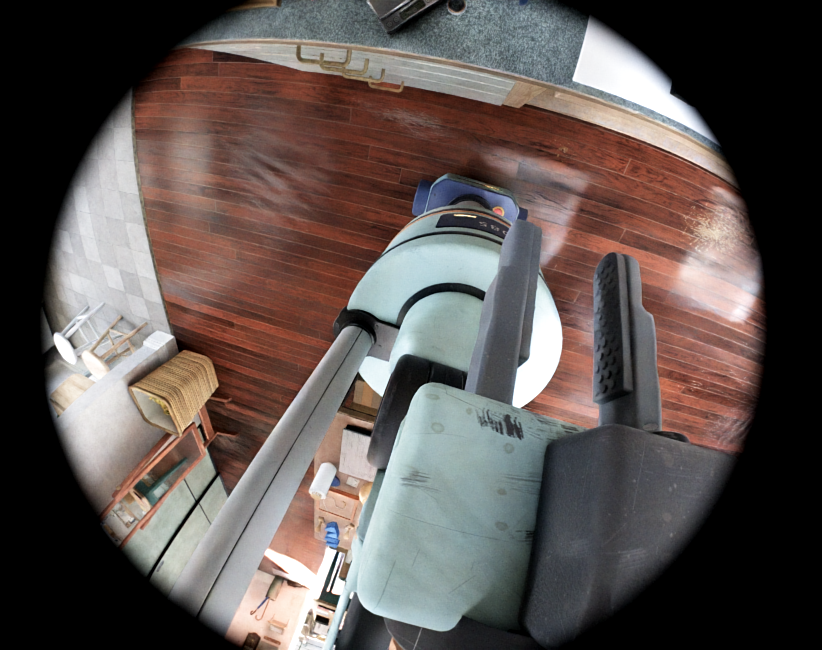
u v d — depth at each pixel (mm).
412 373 298
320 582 5038
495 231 480
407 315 442
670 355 1523
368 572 51
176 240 1810
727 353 1434
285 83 1247
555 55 419
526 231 112
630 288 105
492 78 581
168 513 2615
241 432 2795
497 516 56
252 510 245
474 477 58
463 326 382
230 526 230
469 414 64
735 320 1337
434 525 54
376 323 486
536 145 1191
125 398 1963
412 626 52
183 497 2820
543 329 439
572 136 1143
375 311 484
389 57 592
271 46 615
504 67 445
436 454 60
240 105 1328
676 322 1426
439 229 471
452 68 573
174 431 2097
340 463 1234
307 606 5399
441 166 1312
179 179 1588
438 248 411
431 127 1239
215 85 1294
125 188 1687
